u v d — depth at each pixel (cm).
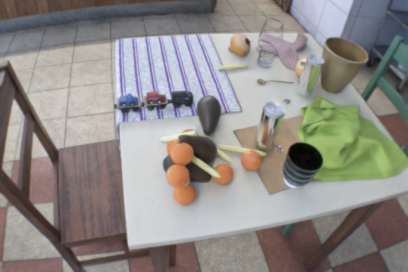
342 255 137.6
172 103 89.0
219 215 68.1
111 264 129.8
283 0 319.5
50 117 187.4
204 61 106.5
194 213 68.1
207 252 137.2
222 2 314.8
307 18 281.9
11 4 238.8
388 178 77.4
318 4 260.1
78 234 92.6
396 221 150.8
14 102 194.7
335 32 244.6
